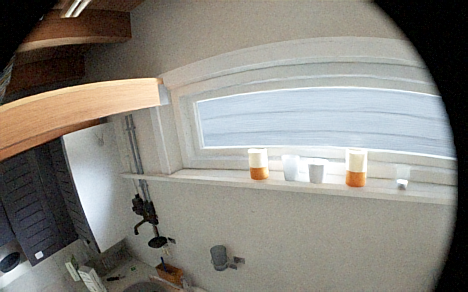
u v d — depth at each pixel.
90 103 0.564
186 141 1.005
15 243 1.058
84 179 1.011
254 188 0.784
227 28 0.594
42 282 1.231
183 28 0.675
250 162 0.745
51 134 0.873
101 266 1.422
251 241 0.884
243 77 0.732
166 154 0.965
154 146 0.996
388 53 0.353
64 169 0.961
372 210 0.559
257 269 0.925
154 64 0.816
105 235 1.137
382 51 0.362
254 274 0.948
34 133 0.421
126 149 1.117
